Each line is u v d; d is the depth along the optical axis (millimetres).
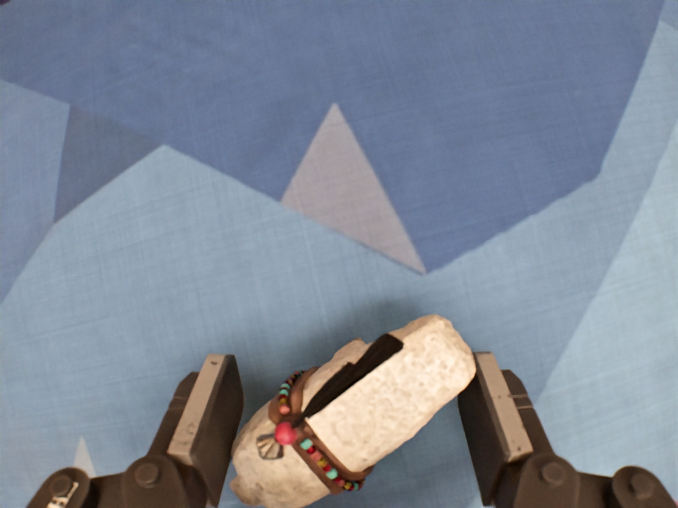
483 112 152
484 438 92
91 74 165
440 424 147
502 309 148
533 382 146
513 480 76
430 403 93
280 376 152
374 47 156
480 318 148
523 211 149
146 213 159
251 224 156
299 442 95
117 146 162
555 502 65
